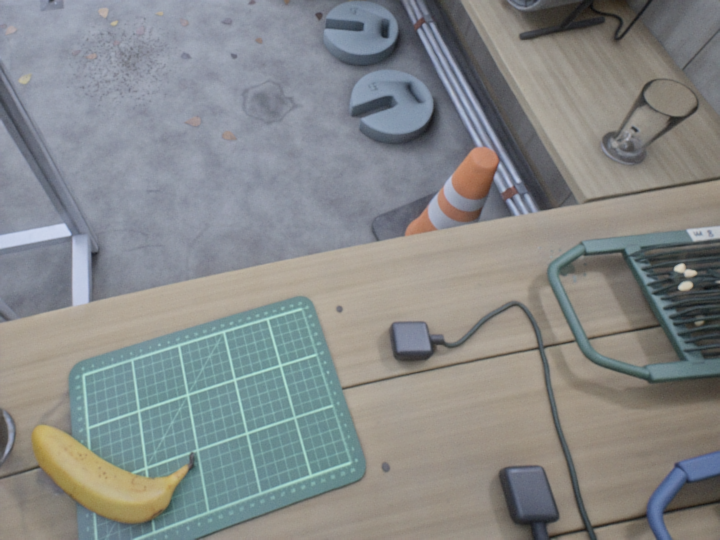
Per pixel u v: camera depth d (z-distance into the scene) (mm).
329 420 635
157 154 1851
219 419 636
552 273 689
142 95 1978
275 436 628
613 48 1239
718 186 793
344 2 2216
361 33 2051
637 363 674
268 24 2156
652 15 1255
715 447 633
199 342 678
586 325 695
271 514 596
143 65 2049
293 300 703
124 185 1791
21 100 1148
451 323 693
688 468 589
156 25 2153
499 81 1848
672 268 733
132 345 677
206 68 2042
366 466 617
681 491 612
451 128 1903
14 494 608
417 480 612
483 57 1916
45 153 1258
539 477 592
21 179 1805
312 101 1963
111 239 1696
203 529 587
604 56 1228
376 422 638
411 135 1846
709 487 615
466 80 1924
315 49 2089
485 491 608
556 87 1185
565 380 663
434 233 754
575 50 1237
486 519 596
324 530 590
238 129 1902
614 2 1310
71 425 639
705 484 616
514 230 757
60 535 590
